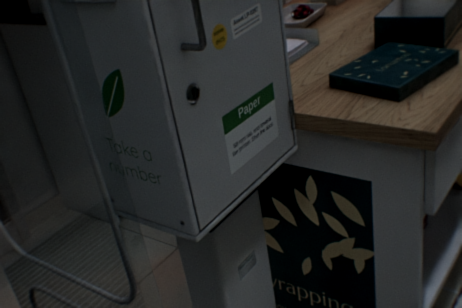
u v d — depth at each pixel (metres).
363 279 1.123
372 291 1.124
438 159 0.929
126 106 0.678
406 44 1.133
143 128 0.679
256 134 0.799
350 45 1.272
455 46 1.155
